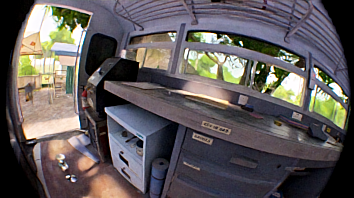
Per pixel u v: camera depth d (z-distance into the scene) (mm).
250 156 277
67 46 3060
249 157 279
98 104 689
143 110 787
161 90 676
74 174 440
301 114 439
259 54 635
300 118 444
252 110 568
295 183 302
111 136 679
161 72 1069
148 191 641
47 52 6829
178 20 906
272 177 221
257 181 234
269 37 560
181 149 405
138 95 459
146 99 437
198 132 365
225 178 321
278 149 210
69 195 217
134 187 639
